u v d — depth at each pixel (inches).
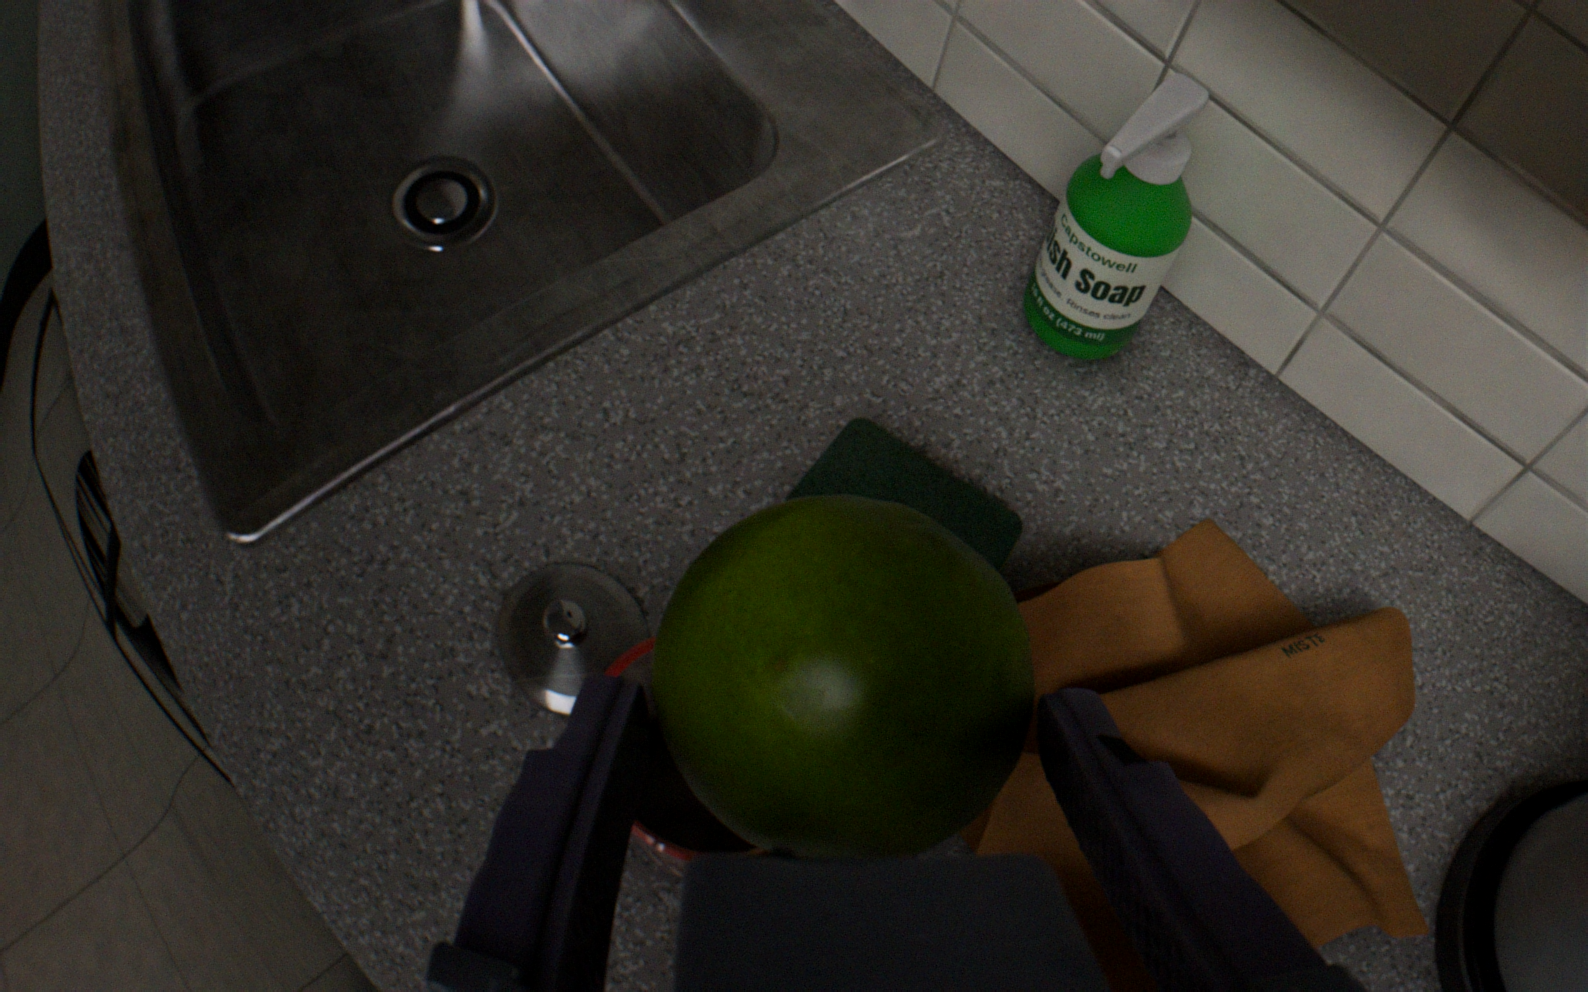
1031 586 17.08
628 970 8.27
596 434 14.58
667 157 24.76
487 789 9.03
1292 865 13.83
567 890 2.77
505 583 11.69
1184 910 4.04
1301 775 13.57
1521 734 19.14
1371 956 14.02
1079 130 24.09
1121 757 5.60
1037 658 15.42
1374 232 21.60
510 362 14.31
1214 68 21.86
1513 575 22.62
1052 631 15.69
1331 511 21.80
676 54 23.27
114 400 6.99
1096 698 6.58
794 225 20.43
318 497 10.12
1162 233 19.85
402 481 11.57
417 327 18.64
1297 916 12.98
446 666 10.01
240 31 18.21
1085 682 15.92
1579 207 19.49
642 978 8.30
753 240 19.44
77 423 15.78
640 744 4.89
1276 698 15.04
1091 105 23.66
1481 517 23.15
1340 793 16.42
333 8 21.67
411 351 18.12
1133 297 20.60
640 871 9.68
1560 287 20.24
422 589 10.60
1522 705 19.75
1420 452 23.19
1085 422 20.56
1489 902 14.71
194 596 6.64
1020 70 24.26
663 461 15.00
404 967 5.13
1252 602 18.96
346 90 21.33
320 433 10.87
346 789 7.03
